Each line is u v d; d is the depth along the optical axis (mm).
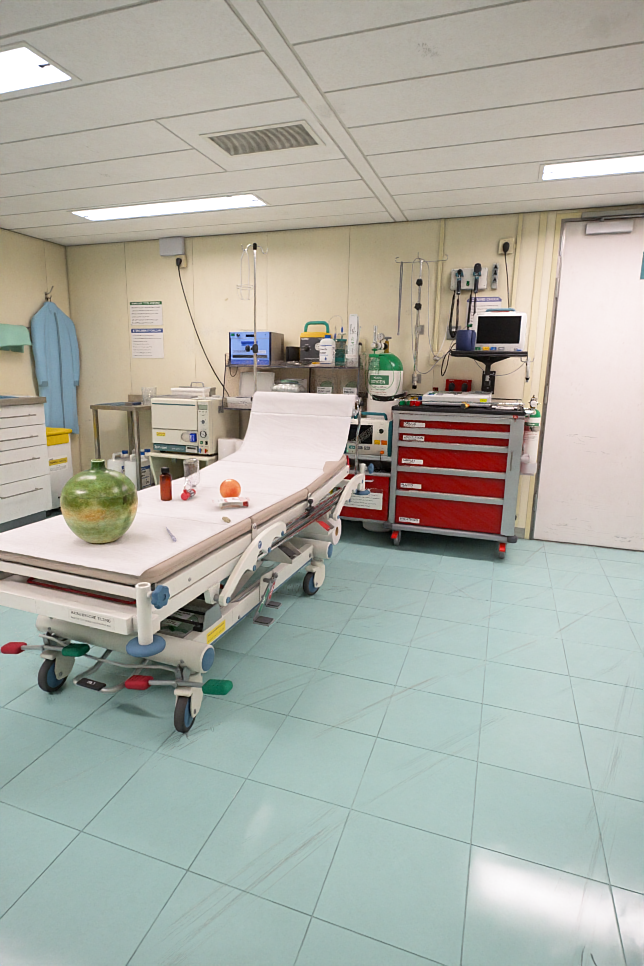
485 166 2562
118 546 1560
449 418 3104
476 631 2338
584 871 1223
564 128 2136
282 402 3039
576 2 1407
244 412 4163
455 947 1058
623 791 1458
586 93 1865
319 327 3841
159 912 1116
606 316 3241
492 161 2486
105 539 1561
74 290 4480
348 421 2884
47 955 1031
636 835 1321
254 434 3049
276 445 2966
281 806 1390
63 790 1430
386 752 1592
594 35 1543
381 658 2108
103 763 1529
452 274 3429
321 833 1311
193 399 3783
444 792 1445
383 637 2273
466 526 3216
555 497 3525
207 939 1065
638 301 3173
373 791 1445
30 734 1644
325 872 1210
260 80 1816
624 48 1602
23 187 2964
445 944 1063
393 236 3561
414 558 3228
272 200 3123
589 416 3371
